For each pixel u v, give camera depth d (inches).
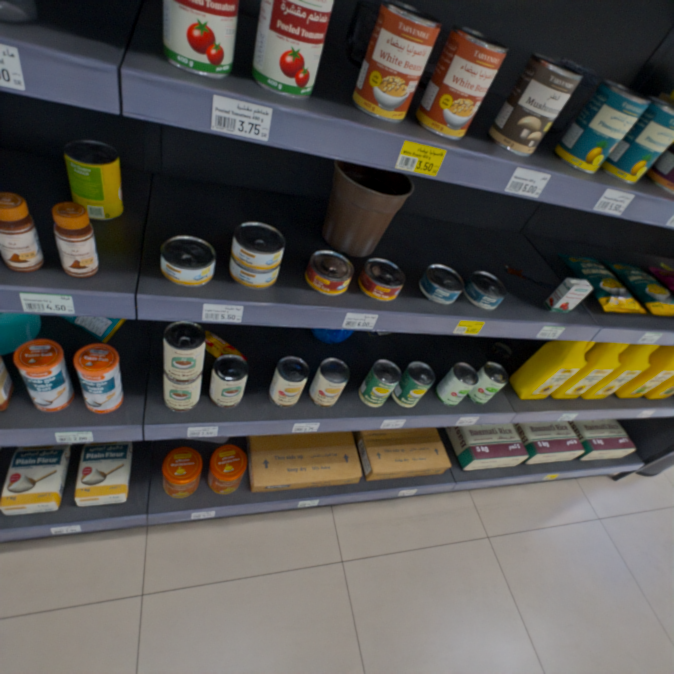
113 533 47.37
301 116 18.06
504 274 39.24
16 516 39.57
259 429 37.09
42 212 26.54
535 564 60.25
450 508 62.21
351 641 47.24
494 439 58.84
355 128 18.95
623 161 25.94
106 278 24.46
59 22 16.77
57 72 15.10
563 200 24.68
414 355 48.46
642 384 52.10
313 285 29.22
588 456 64.85
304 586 49.53
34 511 39.63
